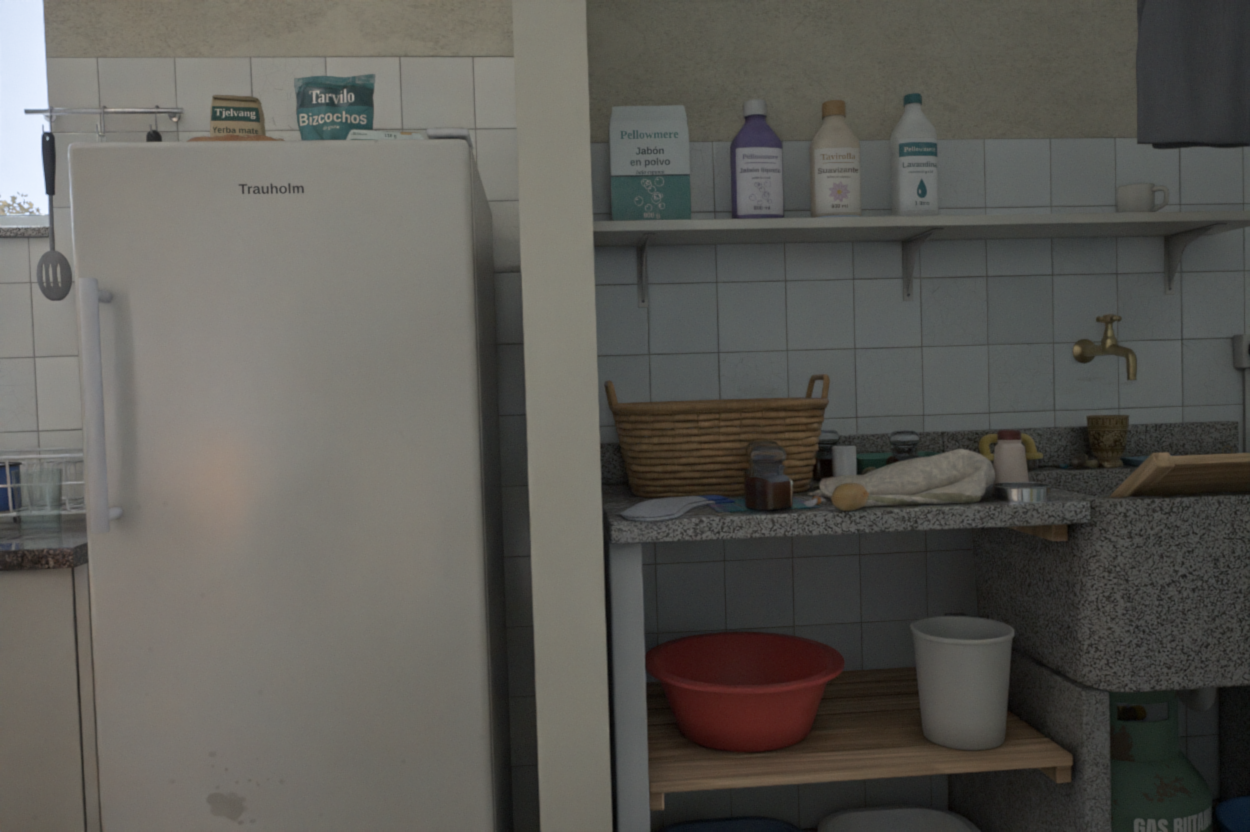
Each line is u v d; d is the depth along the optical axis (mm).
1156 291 2117
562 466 1316
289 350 1339
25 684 1388
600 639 1328
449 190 1351
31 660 1388
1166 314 2120
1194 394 2131
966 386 2086
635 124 1875
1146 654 1524
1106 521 1512
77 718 1396
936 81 2060
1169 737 1724
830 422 2063
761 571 2059
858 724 1722
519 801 2030
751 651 1859
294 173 1332
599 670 1329
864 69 2046
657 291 2023
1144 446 2091
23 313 1915
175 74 1928
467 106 1978
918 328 2073
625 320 2018
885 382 2070
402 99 1966
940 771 1537
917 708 1800
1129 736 1717
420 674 1368
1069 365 2105
